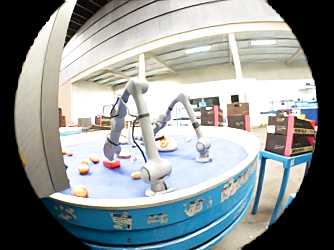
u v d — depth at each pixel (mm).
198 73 12420
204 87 8143
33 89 62
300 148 748
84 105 13071
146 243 282
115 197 459
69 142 1502
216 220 366
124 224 256
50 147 71
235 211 409
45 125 69
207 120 2113
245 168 422
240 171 397
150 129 516
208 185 325
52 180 67
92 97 14081
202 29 6089
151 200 276
